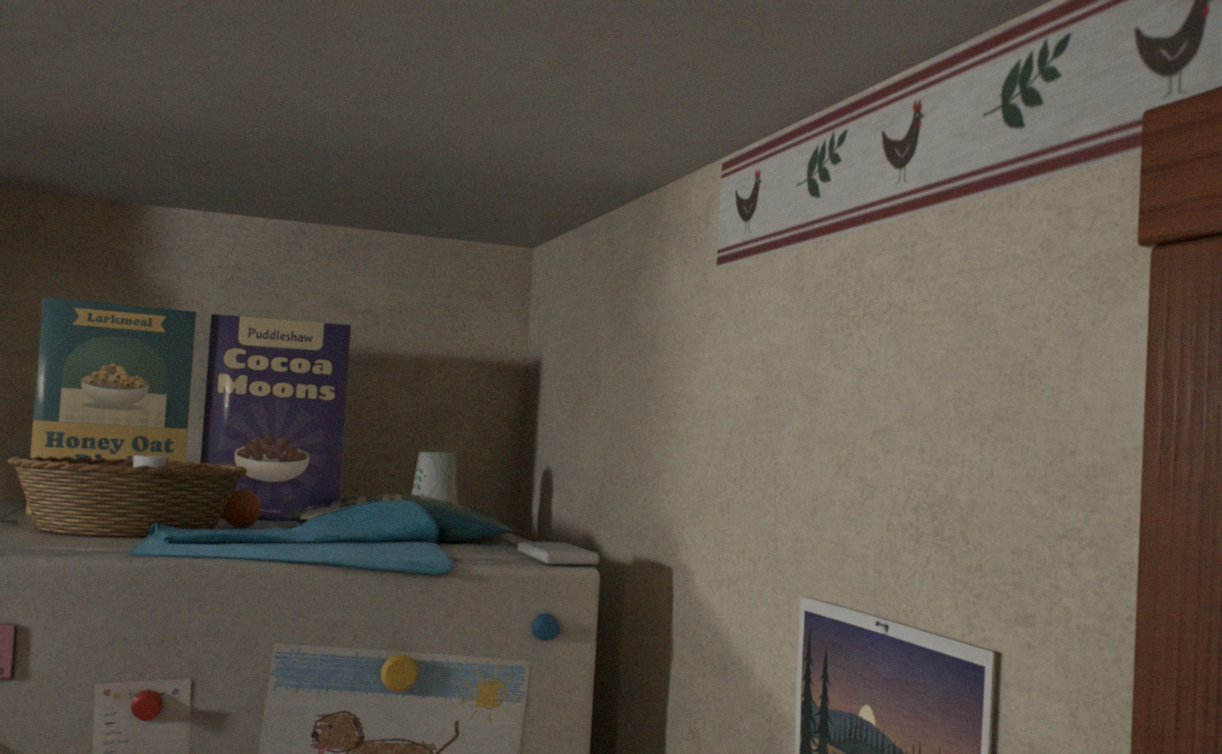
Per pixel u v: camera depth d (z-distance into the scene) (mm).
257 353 1728
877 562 1020
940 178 971
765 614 1206
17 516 1561
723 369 1341
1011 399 869
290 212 1914
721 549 1313
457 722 1312
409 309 2060
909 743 946
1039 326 846
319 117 1307
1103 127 798
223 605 1234
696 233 1441
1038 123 861
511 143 1373
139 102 1288
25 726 1170
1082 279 808
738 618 1262
